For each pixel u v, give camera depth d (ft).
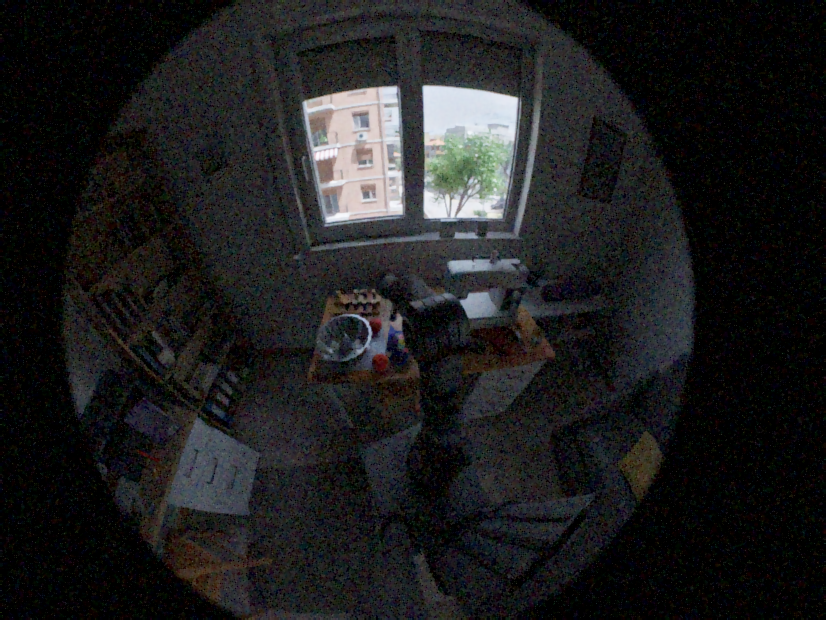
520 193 3.229
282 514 2.899
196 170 2.595
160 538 1.509
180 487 1.596
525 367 2.619
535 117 2.188
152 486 1.290
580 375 4.197
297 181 3.214
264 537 2.500
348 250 3.912
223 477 2.471
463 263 2.585
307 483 3.408
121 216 1.953
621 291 3.300
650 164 1.621
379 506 1.280
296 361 5.829
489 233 3.754
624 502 1.094
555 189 2.857
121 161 1.631
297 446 4.006
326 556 2.357
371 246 3.759
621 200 2.604
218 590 1.005
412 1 1.208
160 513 1.089
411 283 1.098
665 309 1.943
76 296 1.049
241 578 1.755
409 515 1.206
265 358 5.986
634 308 2.888
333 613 1.532
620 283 3.315
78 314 1.224
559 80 1.571
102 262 1.405
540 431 3.519
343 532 2.707
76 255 1.107
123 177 1.560
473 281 2.494
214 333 4.657
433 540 1.008
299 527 2.739
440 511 1.195
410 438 1.680
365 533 2.688
